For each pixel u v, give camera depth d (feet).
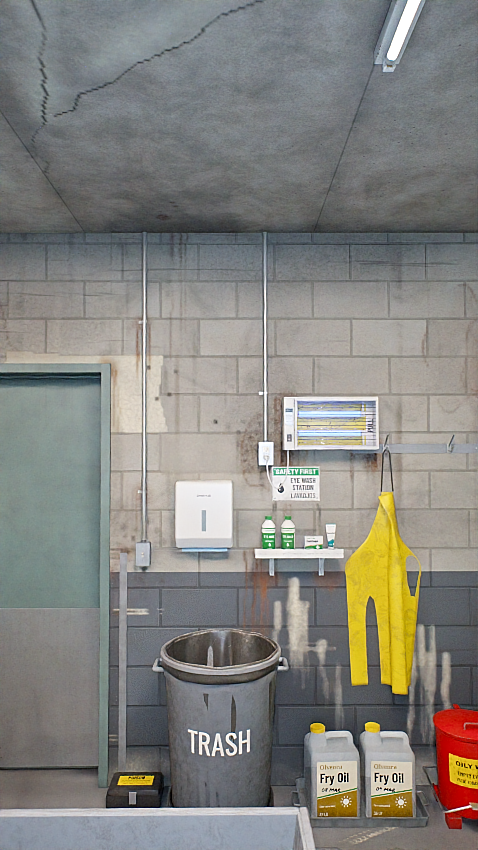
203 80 6.184
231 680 8.339
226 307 10.499
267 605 10.324
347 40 5.589
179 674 8.525
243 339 10.481
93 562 10.873
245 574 10.341
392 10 5.070
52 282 10.500
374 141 7.417
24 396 10.971
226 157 7.810
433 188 8.763
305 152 7.684
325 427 10.362
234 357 10.469
